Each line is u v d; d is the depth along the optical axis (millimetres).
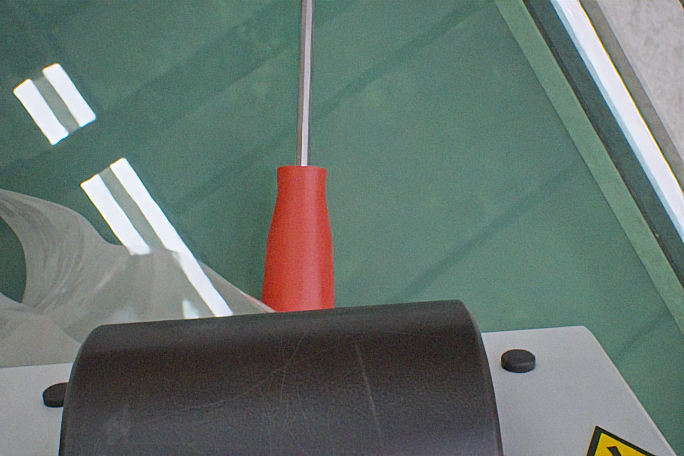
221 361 123
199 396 119
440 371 120
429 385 119
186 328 131
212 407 118
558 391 149
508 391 150
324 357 123
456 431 116
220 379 120
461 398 118
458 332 125
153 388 120
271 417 117
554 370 156
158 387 120
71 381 121
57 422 149
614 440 134
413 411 117
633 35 438
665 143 454
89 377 121
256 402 118
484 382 119
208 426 116
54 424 149
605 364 157
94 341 128
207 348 125
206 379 120
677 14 446
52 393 155
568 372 155
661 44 444
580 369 156
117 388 120
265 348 124
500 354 163
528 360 156
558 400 147
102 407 118
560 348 163
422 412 117
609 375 153
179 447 115
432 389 118
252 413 117
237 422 117
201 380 120
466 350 122
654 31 442
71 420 117
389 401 118
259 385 120
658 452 131
